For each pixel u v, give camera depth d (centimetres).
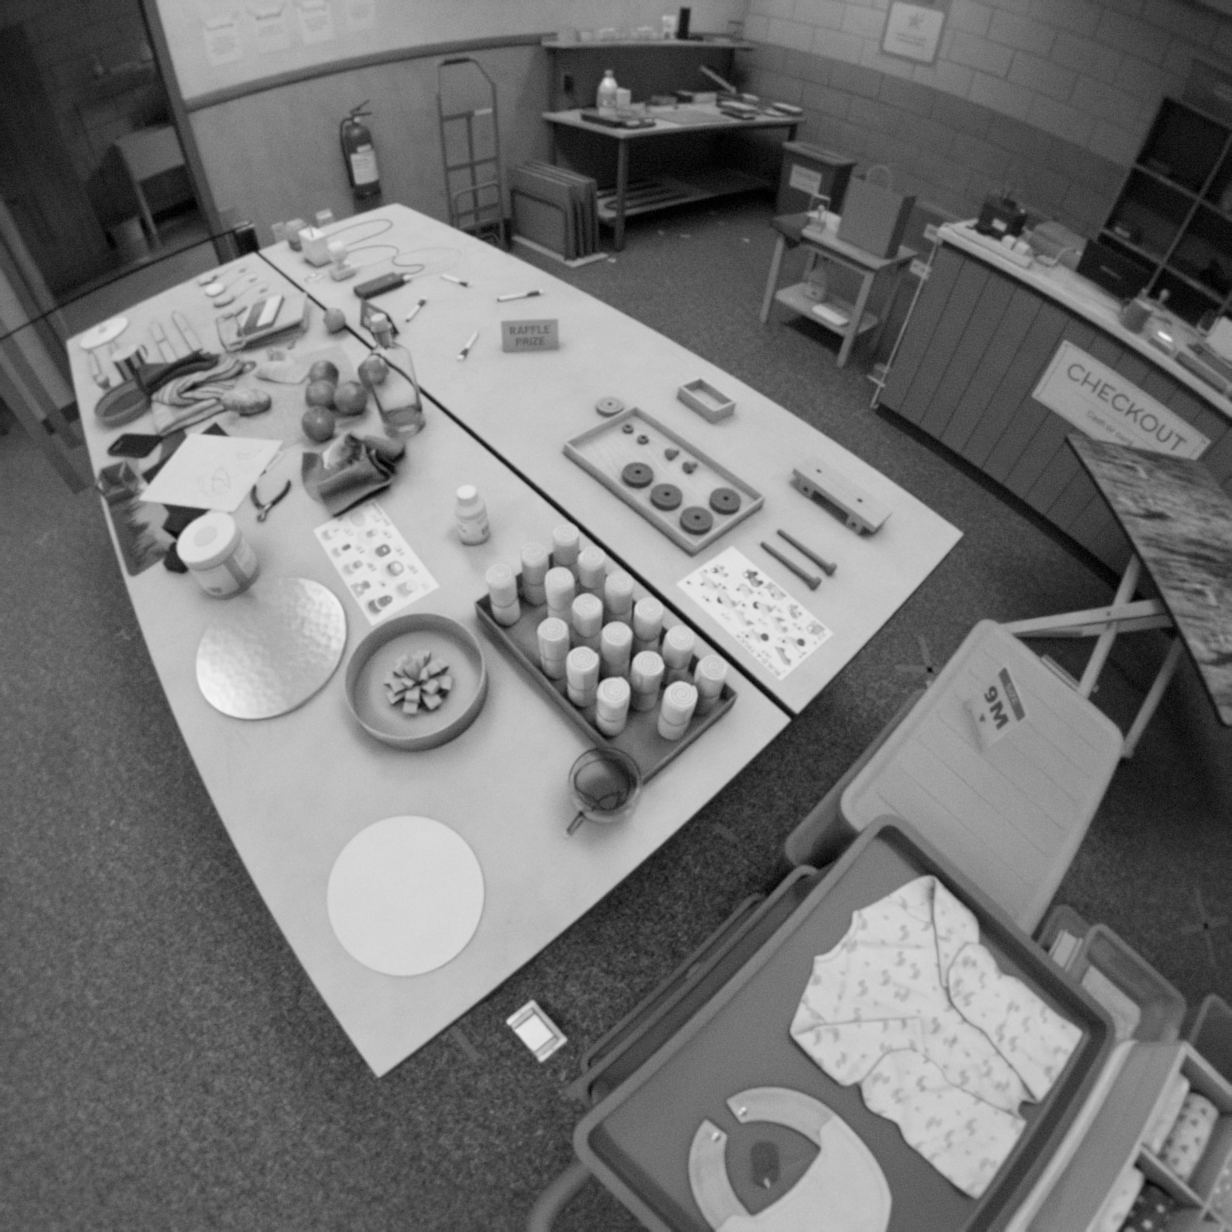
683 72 338.0
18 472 216.5
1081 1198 45.2
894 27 268.1
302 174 242.9
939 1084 54.3
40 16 220.2
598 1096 67.9
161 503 107.2
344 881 71.4
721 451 121.9
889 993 60.9
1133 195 234.5
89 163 325.6
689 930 136.5
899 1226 45.8
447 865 73.8
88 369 138.2
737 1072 56.5
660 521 106.7
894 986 61.4
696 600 100.0
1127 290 158.2
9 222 170.1
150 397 125.4
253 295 159.2
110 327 150.7
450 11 224.2
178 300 160.2
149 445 116.1
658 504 109.7
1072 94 225.3
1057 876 85.0
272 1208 90.9
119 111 314.5
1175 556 117.8
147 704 158.9
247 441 118.2
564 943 133.4
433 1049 117.1
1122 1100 53.3
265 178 231.6
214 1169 93.5
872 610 101.0
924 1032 58.2
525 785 81.0
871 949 64.0
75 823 135.4
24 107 237.1
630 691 85.3
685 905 140.0
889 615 100.7
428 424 122.7
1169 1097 50.0
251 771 78.7
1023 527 223.0
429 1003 64.2
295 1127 102.7
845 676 178.9
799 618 99.1
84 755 147.2
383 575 99.6
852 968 62.7
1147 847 148.0
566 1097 113.3
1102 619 139.5
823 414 253.3
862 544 109.7
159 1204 85.6
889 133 320.7
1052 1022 57.4
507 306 153.1
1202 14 148.3
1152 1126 48.4
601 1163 48.1
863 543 109.8
